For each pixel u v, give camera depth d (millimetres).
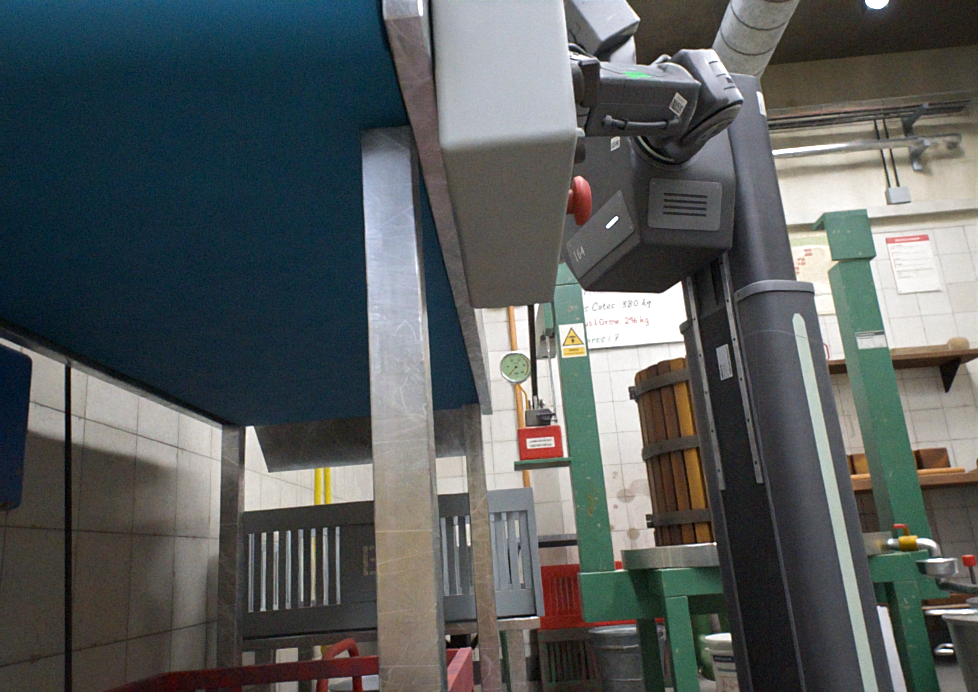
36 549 967
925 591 2290
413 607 401
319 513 1540
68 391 929
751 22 3087
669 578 2104
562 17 428
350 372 1104
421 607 401
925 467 3341
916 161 4029
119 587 1158
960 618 1930
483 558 1275
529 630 3546
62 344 880
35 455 981
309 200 584
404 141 471
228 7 402
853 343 2516
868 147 3975
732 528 1149
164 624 1293
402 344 438
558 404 3809
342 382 1159
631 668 2782
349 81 446
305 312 834
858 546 1024
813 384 1074
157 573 1282
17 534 933
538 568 1493
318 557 1526
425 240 670
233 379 1092
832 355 3808
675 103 906
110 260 666
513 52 421
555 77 416
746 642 1119
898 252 3923
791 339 1085
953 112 4050
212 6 402
